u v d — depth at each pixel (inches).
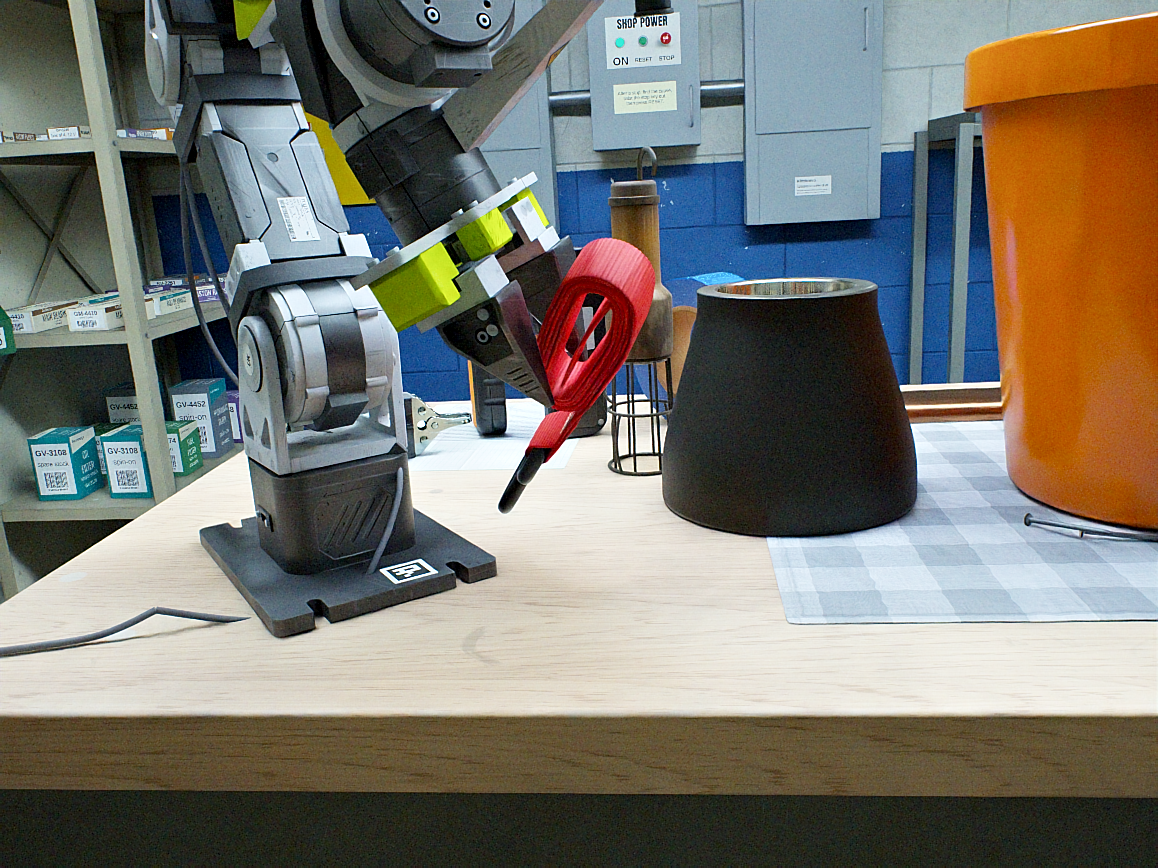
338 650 18.68
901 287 113.75
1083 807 17.30
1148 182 19.63
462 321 17.03
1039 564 20.62
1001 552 21.39
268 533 22.44
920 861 17.88
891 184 110.97
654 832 18.25
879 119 105.49
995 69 21.61
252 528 24.81
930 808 17.59
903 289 113.79
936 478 26.65
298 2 15.64
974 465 27.54
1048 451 23.25
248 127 22.08
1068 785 15.50
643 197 26.94
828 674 16.73
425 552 22.46
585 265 16.46
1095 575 19.94
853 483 22.78
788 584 20.38
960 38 106.48
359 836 18.89
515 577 21.68
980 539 22.19
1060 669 16.46
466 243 16.91
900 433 23.68
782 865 18.17
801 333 22.72
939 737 15.50
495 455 31.62
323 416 21.26
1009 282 23.36
